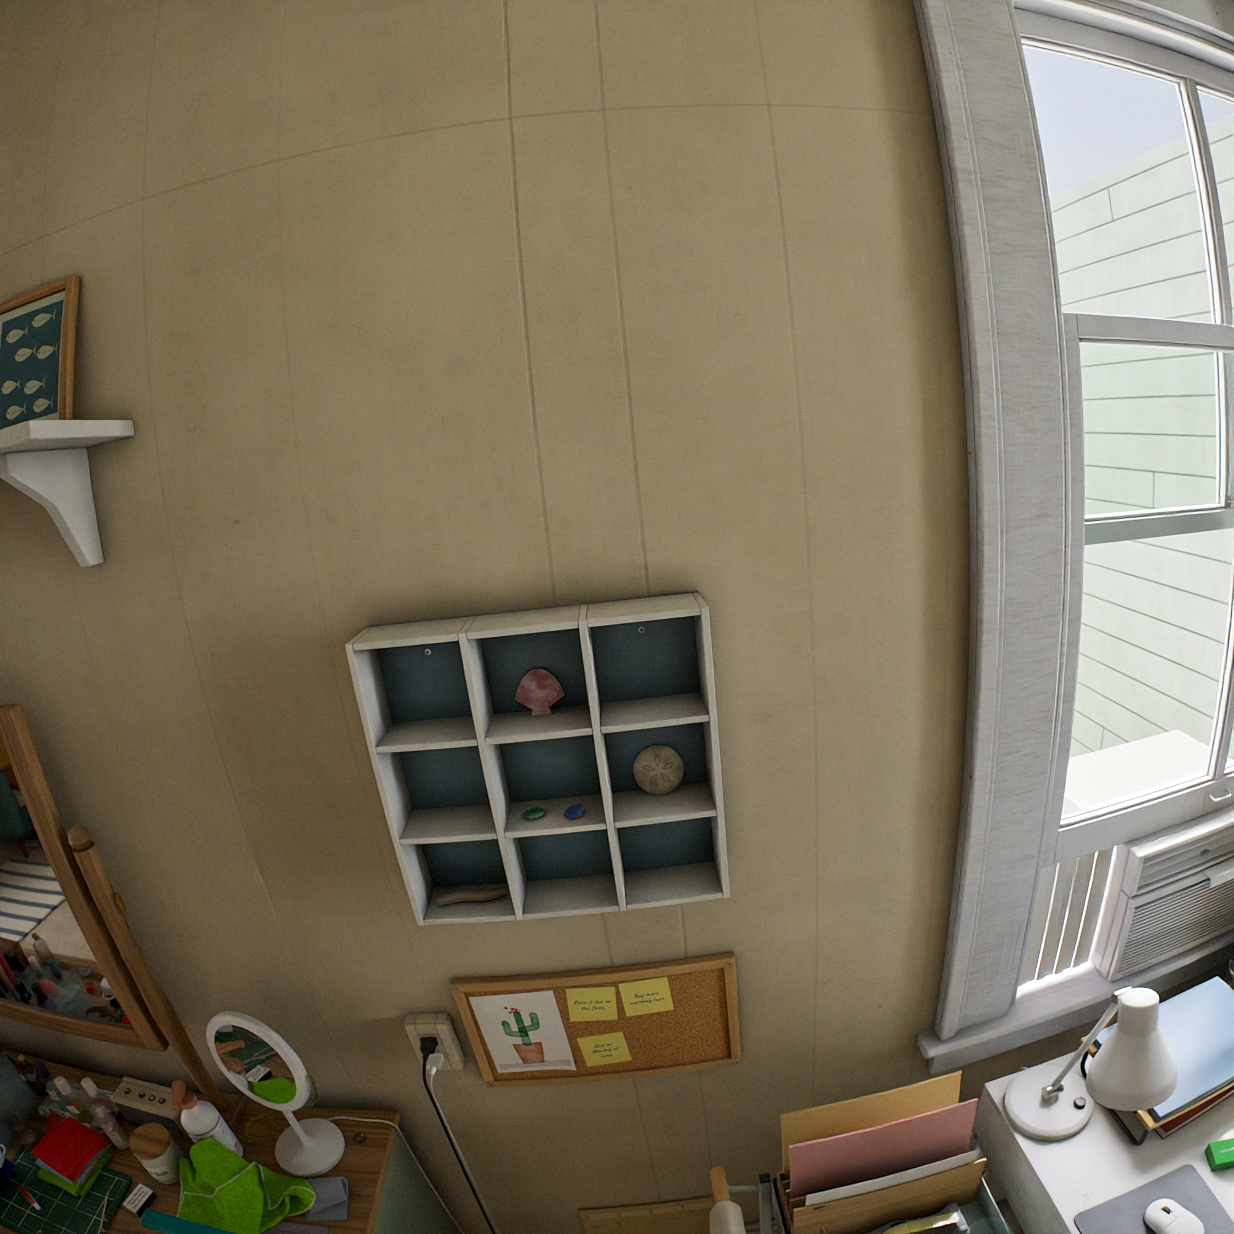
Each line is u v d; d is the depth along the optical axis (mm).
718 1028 997
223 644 810
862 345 818
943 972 1029
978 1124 976
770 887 958
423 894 849
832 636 888
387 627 809
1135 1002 691
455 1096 999
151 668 805
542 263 762
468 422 791
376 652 823
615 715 824
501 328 773
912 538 873
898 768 939
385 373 769
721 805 828
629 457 818
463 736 791
